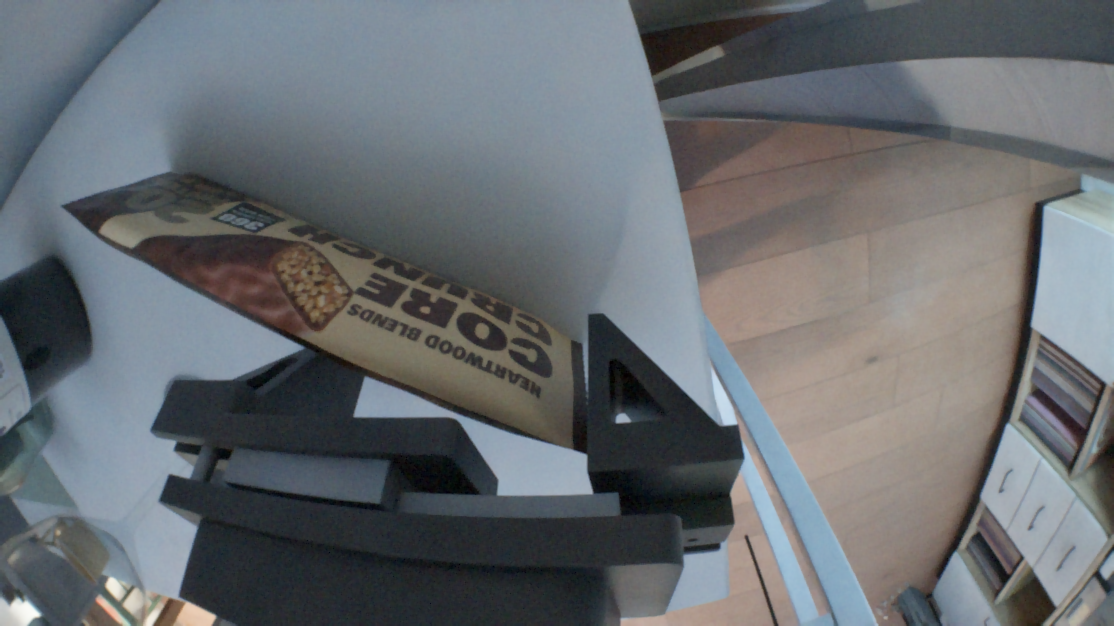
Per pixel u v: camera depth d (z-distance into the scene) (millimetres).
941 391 1086
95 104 126
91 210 90
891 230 905
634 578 59
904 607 1510
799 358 1045
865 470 1204
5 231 149
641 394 105
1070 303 703
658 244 152
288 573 60
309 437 74
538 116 136
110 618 871
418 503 71
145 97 128
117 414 199
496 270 157
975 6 75
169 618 1151
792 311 996
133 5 118
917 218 889
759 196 896
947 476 1241
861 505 1273
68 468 239
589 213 148
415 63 130
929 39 99
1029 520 868
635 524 56
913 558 1452
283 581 58
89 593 464
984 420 1139
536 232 151
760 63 238
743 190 893
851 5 139
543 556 55
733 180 885
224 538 65
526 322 146
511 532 58
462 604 55
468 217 150
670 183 144
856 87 197
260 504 65
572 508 67
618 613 86
